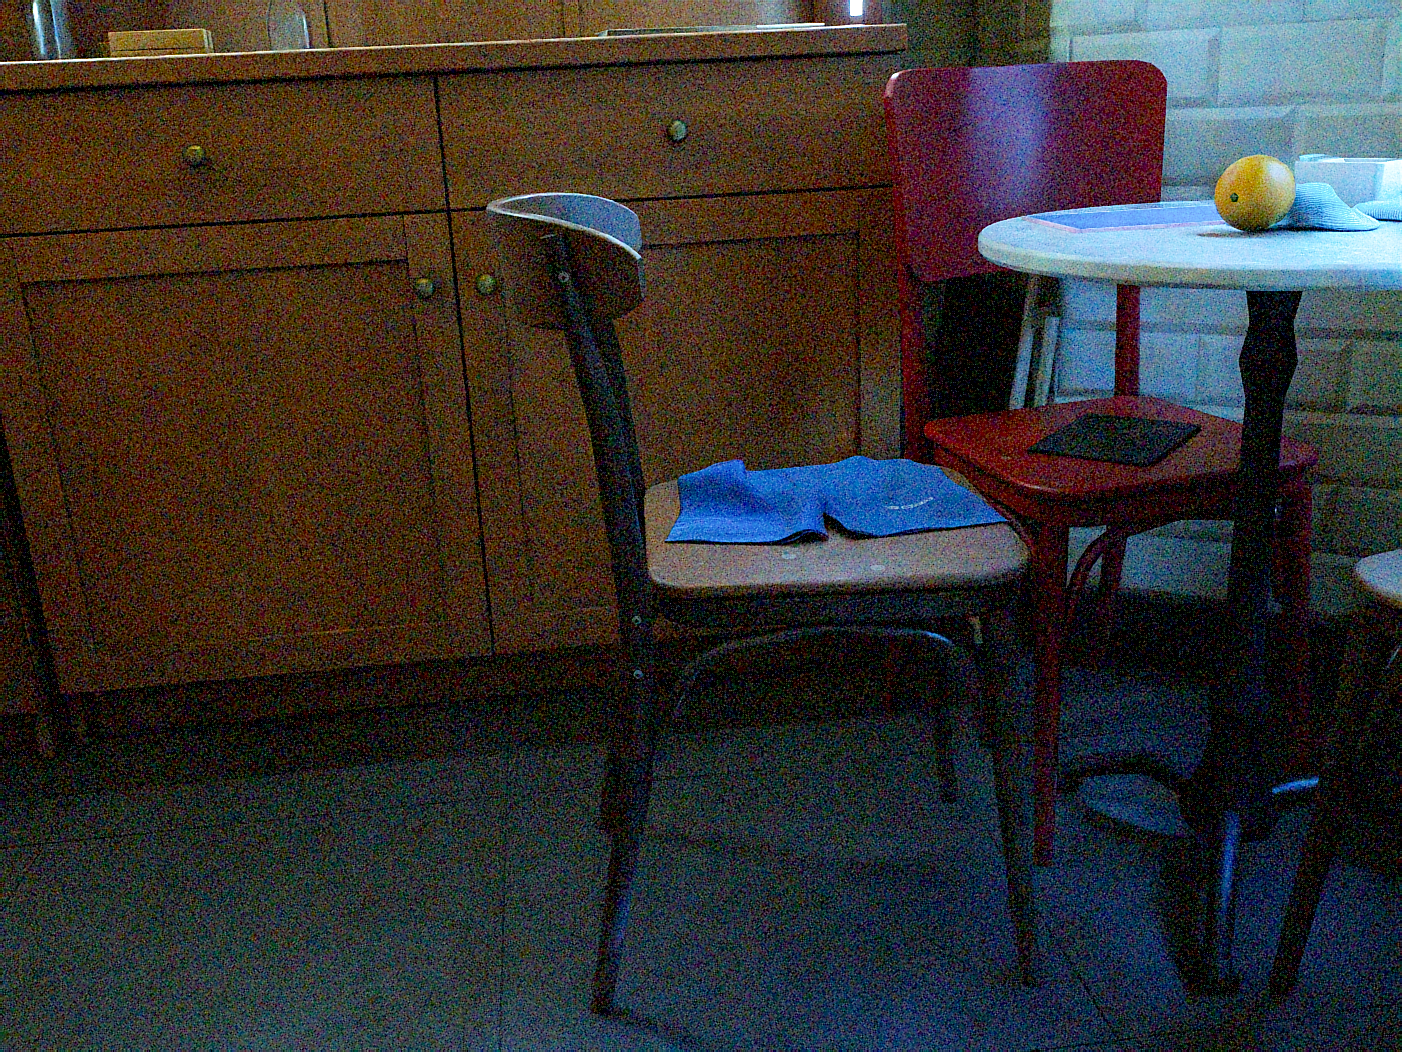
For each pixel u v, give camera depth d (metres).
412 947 1.475
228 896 1.588
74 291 1.781
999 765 1.298
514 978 1.415
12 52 1.886
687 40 1.761
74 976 1.453
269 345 1.834
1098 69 1.777
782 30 1.773
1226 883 1.393
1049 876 1.549
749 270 1.887
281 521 1.911
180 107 1.721
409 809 1.764
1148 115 1.778
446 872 1.615
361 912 1.543
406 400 1.881
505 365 1.876
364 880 1.607
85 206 1.743
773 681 2.091
